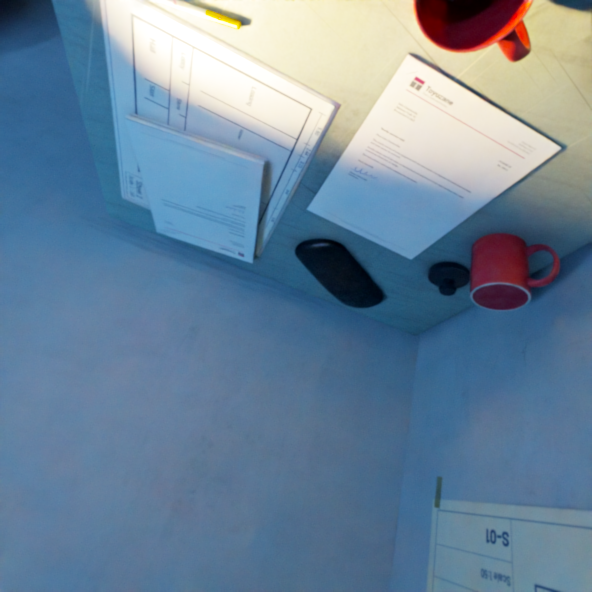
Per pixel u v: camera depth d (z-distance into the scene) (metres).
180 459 0.645
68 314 0.699
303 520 0.661
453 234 0.588
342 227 0.641
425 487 0.677
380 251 0.670
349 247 0.683
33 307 0.686
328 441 0.742
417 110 0.429
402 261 0.679
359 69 0.409
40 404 0.618
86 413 0.633
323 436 0.744
